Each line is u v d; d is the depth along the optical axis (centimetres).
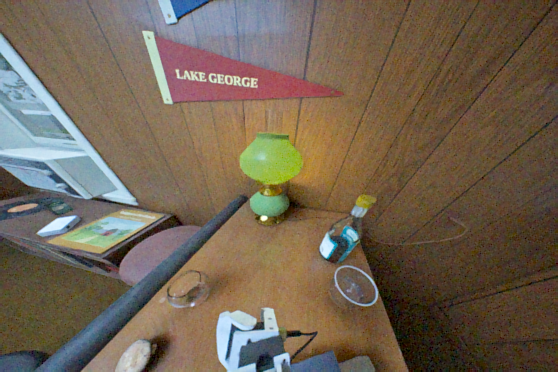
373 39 30.3
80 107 56.5
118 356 21.5
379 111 37.8
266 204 44.4
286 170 34.0
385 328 26.7
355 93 36.5
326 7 29.0
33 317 81.7
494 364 66.5
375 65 32.7
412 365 73.9
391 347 24.3
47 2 37.8
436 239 61.4
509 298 66.7
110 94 50.4
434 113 35.8
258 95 40.9
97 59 44.1
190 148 58.0
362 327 26.6
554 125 32.8
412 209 54.5
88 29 39.7
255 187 64.1
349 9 28.5
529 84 29.8
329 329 26.0
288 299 30.1
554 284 56.5
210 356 22.1
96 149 70.0
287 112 42.5
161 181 75.3
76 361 20.2
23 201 93.6
